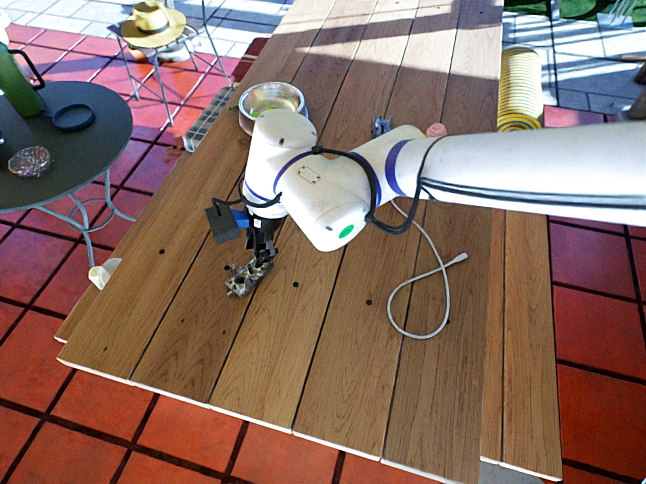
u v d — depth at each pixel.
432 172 0.512
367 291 0.926
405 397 0.791
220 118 1.289
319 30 1.603
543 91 2.594
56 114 1.363
